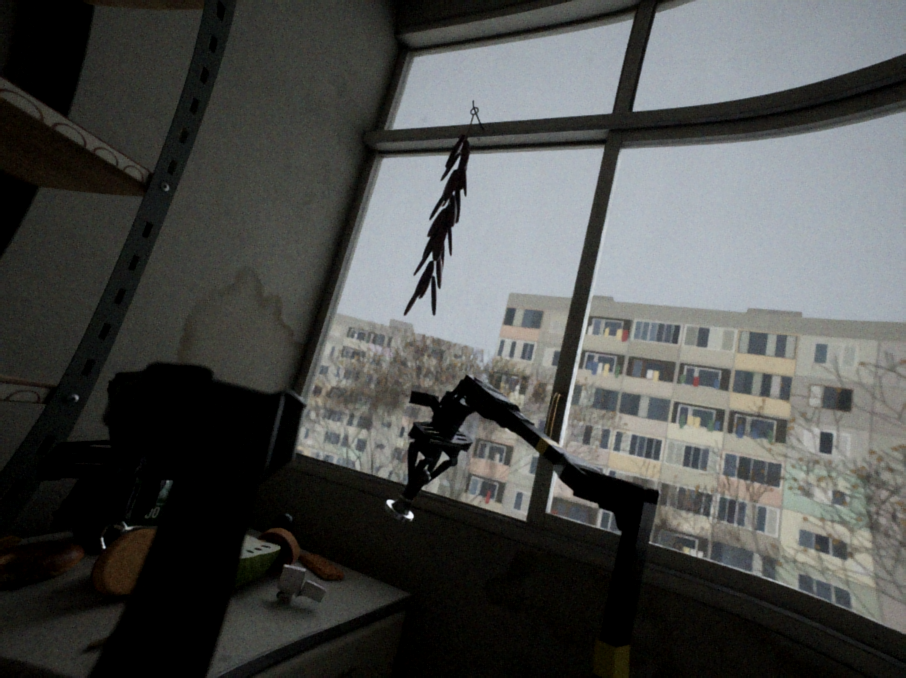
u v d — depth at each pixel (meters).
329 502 1.174
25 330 0.833
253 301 1.214
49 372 0.863
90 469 0.560
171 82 0.974
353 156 1.474
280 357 1.323
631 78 1.241
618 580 0.575
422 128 1.410
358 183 1.513
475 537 1.016
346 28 1.374
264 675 0.614
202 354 1.107
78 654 0.563
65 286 0.862
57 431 0.611
